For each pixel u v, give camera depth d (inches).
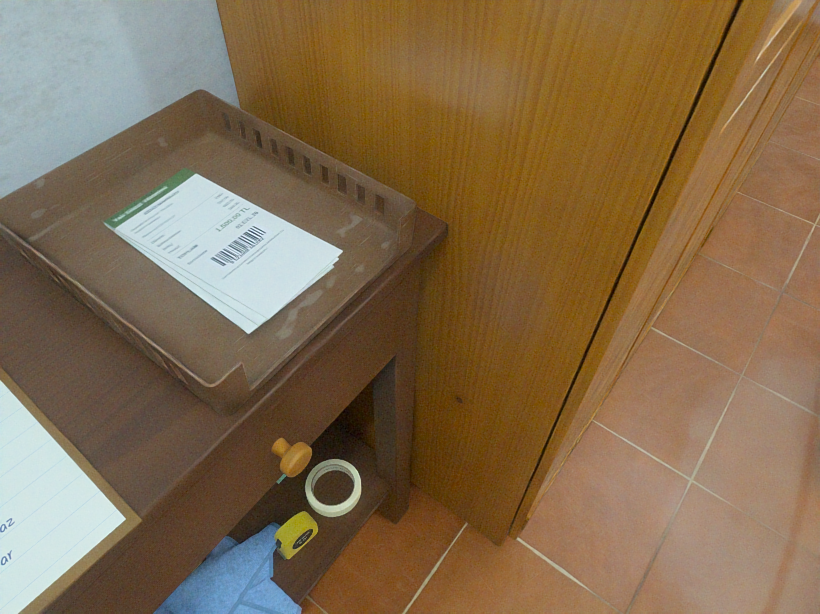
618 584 45.92
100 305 18.97
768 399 56.30
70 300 21.62
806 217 71.88
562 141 20.16
